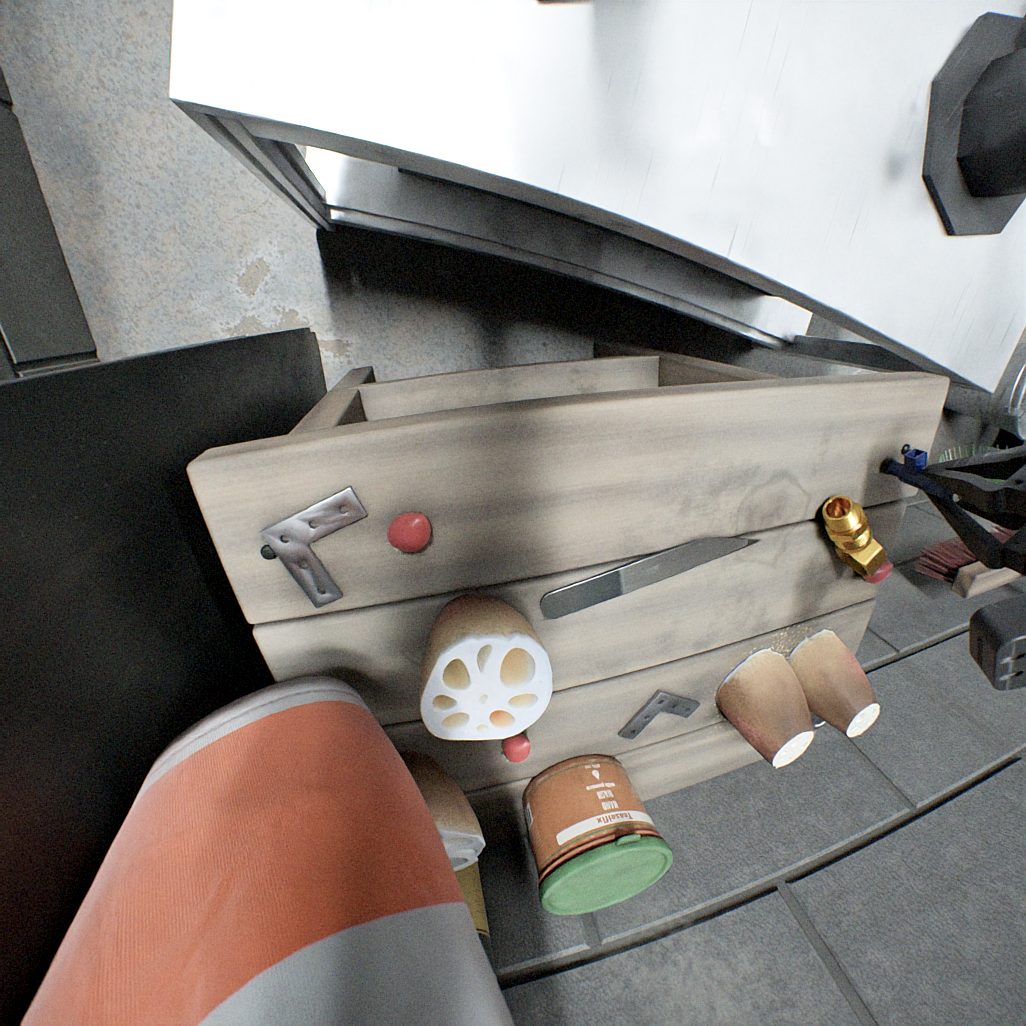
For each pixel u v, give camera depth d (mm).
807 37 299
